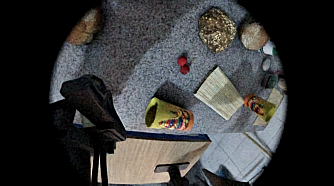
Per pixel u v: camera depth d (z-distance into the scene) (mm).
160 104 250
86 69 216
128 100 282
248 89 397
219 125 447
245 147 815
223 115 406
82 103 61
